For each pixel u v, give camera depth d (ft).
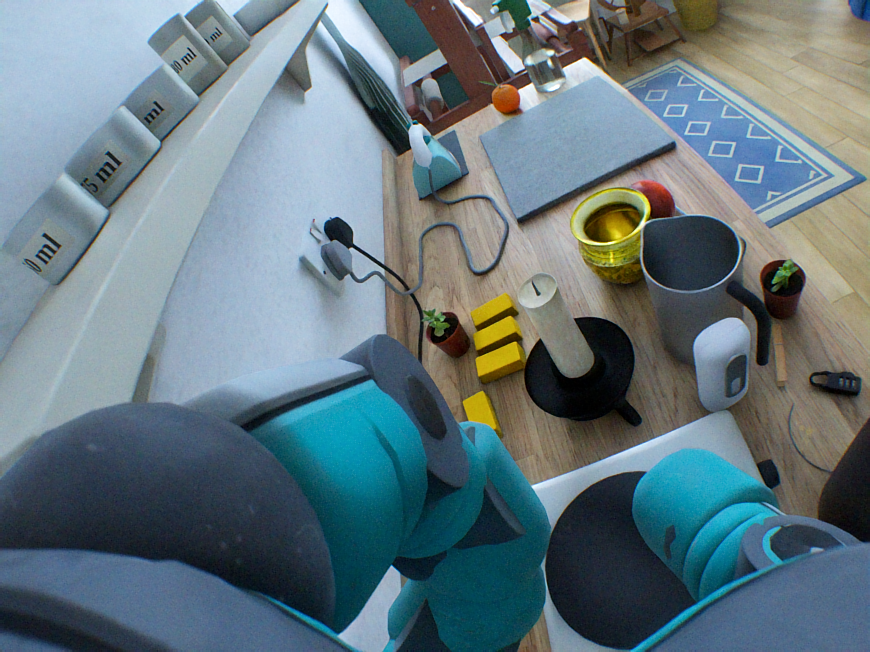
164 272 0.496
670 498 0.293
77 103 1.093
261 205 1.866
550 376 1.860
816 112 5.365
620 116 2.653
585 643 1.148
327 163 2.705
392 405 0.168
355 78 3.860
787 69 6.110
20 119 0.913
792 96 5.759
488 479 0.240
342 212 2.615
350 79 4.027
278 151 2.188
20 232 0.608
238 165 1.811
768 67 6.362
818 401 1.313
